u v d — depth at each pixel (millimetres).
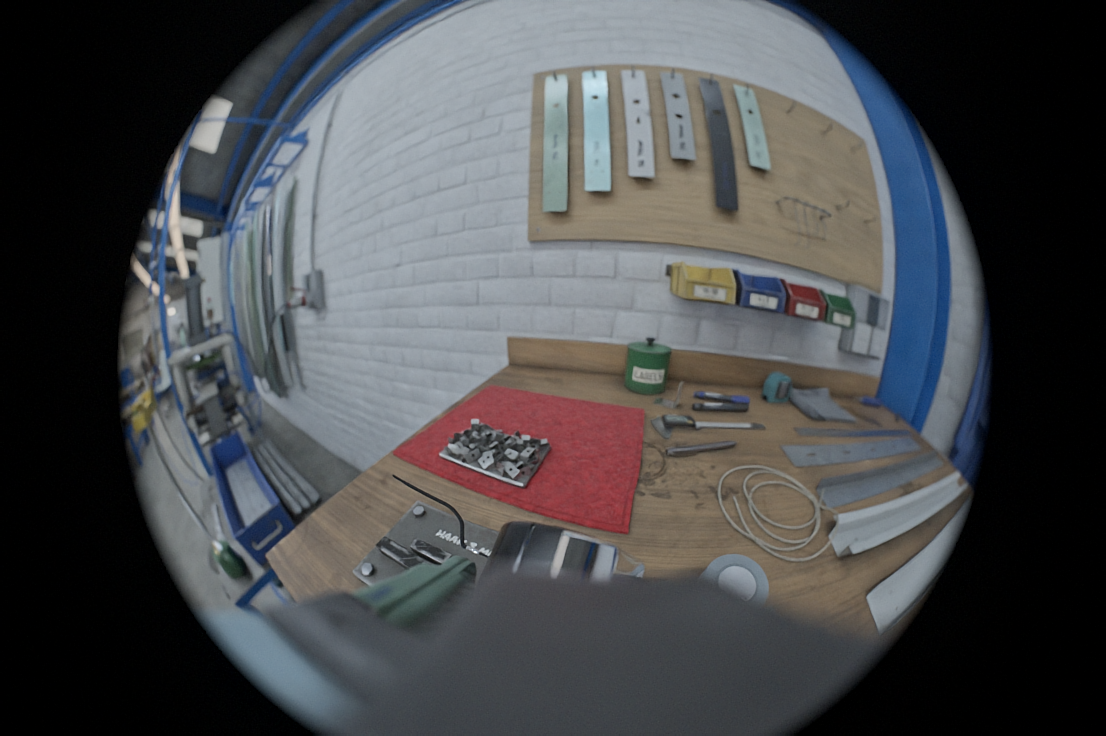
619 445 352
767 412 427
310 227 841
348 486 237
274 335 1185
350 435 1224
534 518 235
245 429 507
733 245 478
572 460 322
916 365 223
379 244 752
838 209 324
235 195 901
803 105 225
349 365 1005
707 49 262
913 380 235
